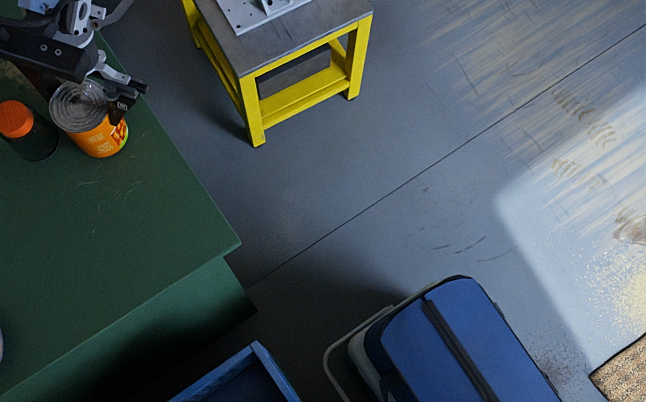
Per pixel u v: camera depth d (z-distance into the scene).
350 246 1.839
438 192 1.885
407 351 1.196
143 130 1.012
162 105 1.929
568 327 1.799
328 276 1.816
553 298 1.818
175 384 1.733
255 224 1.847
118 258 0.961
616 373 1.763
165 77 1.951
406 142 1.921
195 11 1.785
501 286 1.822
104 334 1.002
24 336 0.930
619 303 1.819
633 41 2.023
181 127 1.913
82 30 0.774
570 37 2.021
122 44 1.974
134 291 0.950
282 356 1.759
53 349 0.926
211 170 1.883
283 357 1.758
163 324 1.196
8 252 0.959
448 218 1.867
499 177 1.901
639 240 1.865
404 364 1.194
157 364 1.534
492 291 1.818
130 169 0.996
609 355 1.783
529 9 2.042
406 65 1.982
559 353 1.780
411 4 2.035
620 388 1.754
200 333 1.525
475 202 1.881
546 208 1.882
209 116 1.924
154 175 0.994
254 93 1.566
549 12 2.041
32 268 0.954
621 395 1.749
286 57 1.489
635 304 1.819
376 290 1.810
